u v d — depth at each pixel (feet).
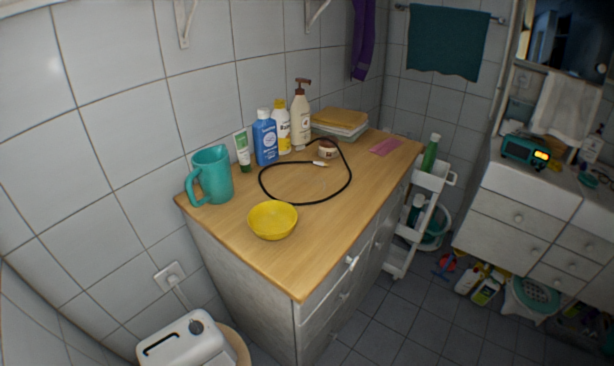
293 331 1.712
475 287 3.872
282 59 2.418
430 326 3.414
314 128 2.908
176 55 1.580
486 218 2.773
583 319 2.573
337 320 2.677
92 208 1.455
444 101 4.089
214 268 2.314
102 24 1.103
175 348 1.519
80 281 1.481
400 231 3.583
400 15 3.824
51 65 0.966
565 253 2.115
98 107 1.290
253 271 1.566
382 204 1.871
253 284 1.715
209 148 1.885
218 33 1.762
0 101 0.794
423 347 3.137
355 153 2.507
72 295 1.438
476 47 3.031
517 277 3.246
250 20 1.934
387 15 3.927
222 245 1.633
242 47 1.994
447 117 4.187
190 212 1.825
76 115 1.193
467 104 3.816
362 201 1.874
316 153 2.526
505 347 2.793
